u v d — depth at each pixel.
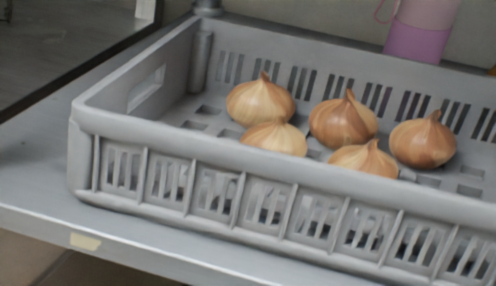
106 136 0.647
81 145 0.661
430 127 0.799
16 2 1.290
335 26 1.258
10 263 0.964
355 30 1.251
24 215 0.692
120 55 1.032
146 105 0.806
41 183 0.732
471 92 0.836
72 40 1.173
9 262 0.965
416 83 0.848
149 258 0.671
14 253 0.982
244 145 0.619
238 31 0.875
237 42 0.883
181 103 0.901
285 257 0.676
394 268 0.646
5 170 0.745
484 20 1.174
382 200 0.603
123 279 0.963
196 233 0.692
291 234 0.658
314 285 0.647
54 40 1.164
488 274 0.622
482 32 1.185
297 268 0.665
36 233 0.700
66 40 1.170
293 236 0.659
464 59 1.219
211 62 0.909
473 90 0.834
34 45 1.137
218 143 0.617
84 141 0.658
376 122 0.825
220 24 0.877
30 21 1.221
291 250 0.660
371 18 1.230
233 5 1.296
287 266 0.665
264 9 1.282
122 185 0.734
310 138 0.885
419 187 0.594
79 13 1.281
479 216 0.585
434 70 0.833
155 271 0.678
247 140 0.760
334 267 0.666
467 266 0.694
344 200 0.622
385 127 0.891
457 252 0.698
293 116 0.907
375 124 0.822
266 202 0.733
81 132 0.653
